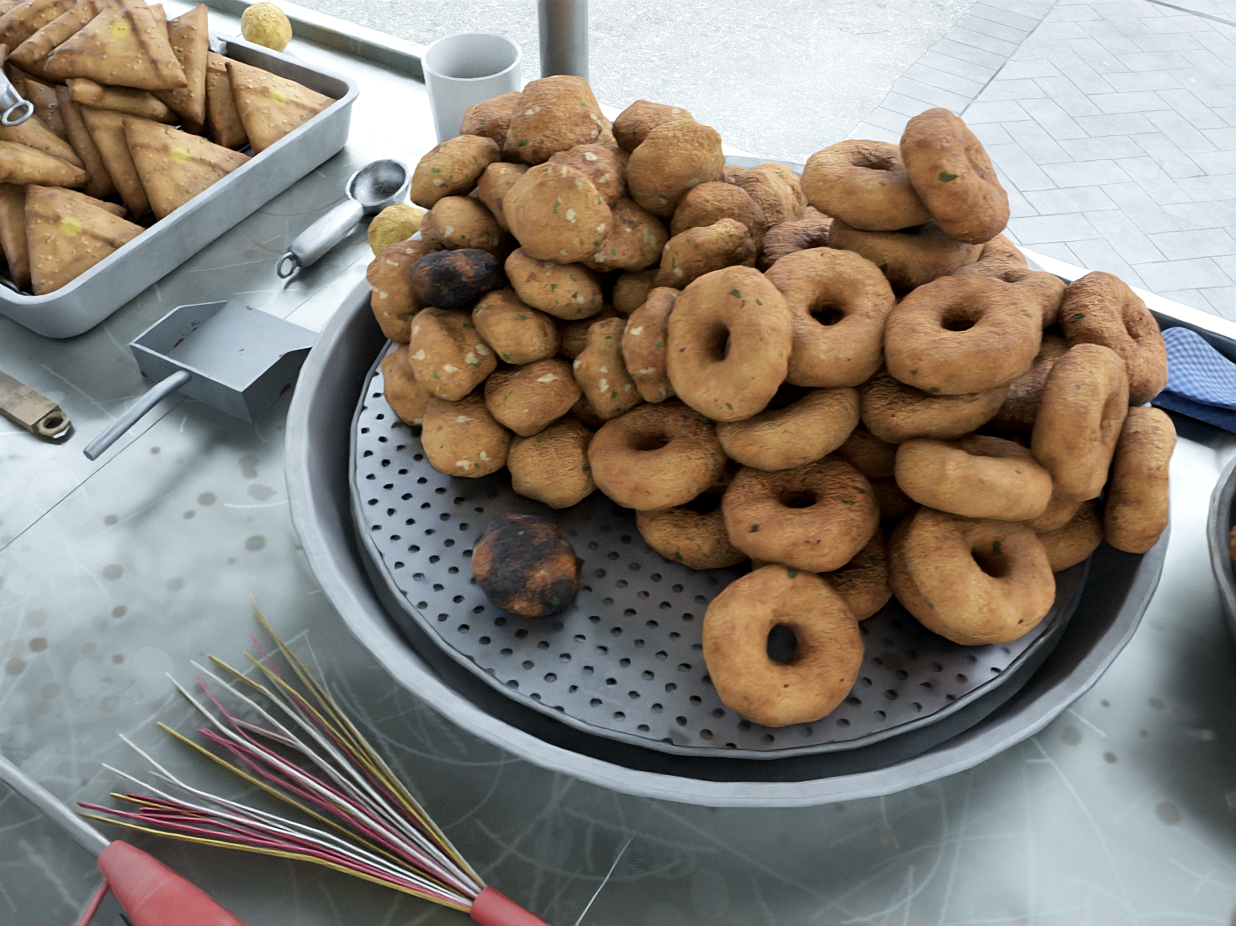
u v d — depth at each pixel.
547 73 0.747
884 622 0.508
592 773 0.439
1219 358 0.654
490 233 0.579
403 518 0.548
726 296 0.481
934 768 0.441
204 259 0.729
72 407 0.637
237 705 0.509
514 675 0.489
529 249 0.541
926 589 0.457
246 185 0.735
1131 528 0.486
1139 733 0.501
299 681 0.518
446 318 0.559
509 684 0.488
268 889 0.452
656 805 0.478
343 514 0.566
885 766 0.467
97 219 0.678
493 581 0.496
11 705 0.507
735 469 0.536
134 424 0.628
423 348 0.548
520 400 0.540
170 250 0.703
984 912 0.447
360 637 0.481
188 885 0.434
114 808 0.475
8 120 0.682
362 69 0.895
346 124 0.798
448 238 0.572
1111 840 0.467
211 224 0.725
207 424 0.628
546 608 0.498
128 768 0.487
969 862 0.461
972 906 0.449
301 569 0.561
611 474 0.510
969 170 0.495
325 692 0.514
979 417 0.475
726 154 0.731
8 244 0.670
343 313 0.625
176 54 0.760
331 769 0.474
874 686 0.486
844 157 0.538
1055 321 0.528
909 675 0.490
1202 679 0.520
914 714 0.477
